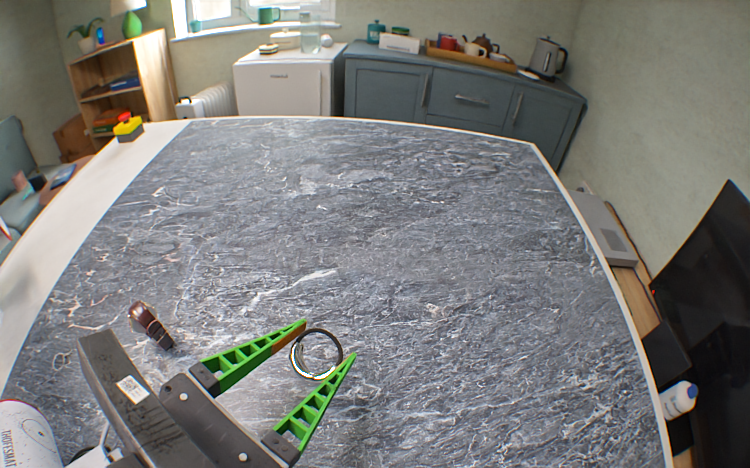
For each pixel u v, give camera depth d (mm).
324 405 222
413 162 668
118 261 429
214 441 164
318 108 1317
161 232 482
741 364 302
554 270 472
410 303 418
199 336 359
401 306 414
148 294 393
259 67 1217
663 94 737
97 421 252
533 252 499
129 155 675
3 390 223
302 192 572
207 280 421
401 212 547
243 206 537
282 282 429
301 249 474
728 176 486
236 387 320
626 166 1023
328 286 430
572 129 1362
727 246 406
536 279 457
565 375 343
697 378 430
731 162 467
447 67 1248
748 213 336
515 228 539
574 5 1173
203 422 173
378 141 727
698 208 629
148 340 344
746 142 393
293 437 288
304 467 266
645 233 906
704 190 597
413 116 1473
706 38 439
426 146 726
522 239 520
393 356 363
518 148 777
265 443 181
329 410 313
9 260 394
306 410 215
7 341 279
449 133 792
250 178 598
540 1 1219
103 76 1634
